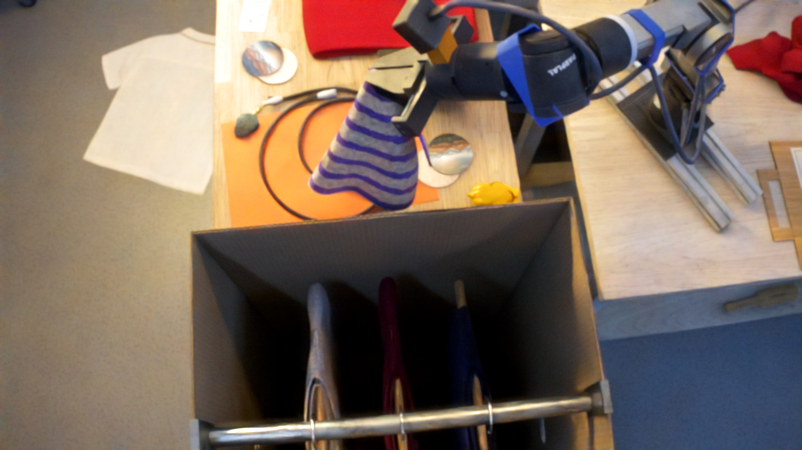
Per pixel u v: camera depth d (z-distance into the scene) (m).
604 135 1.134
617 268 1.057
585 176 1.109
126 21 2.293
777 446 1.808
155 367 1.896
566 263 0.922
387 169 0.910
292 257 0.997
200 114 2.155
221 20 1.213
